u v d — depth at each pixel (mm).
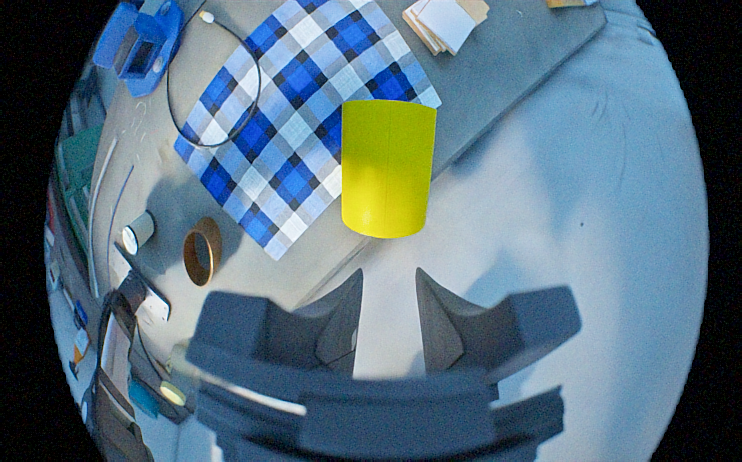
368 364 216
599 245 112
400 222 207
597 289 100
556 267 139
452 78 250
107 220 156
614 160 121
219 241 258
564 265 134
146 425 316
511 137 278
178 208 223
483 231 222
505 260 183
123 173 153
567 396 80
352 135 184
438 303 86
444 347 76
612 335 72
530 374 111
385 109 162
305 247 308
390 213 201
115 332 103
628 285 75
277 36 175
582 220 136
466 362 55
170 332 300
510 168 245
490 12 202
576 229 138
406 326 217
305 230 297
